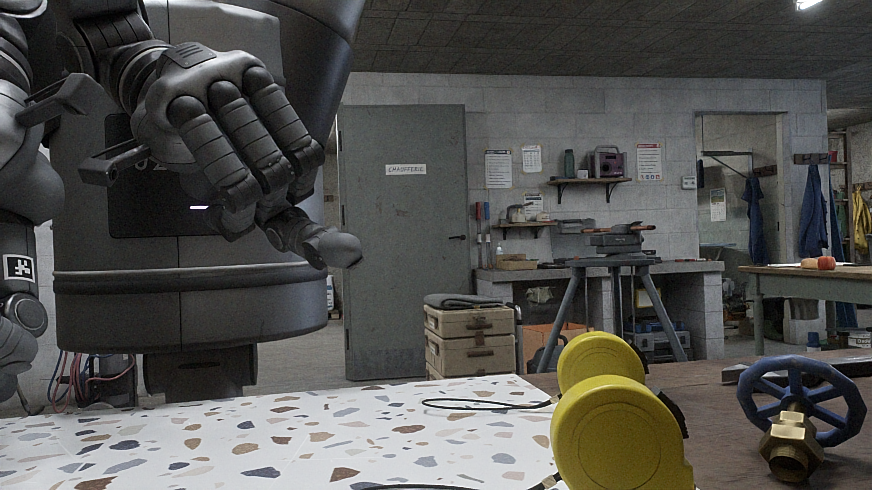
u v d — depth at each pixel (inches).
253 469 14.14
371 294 181.49
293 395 20.95
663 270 181.22
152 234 28.15
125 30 25.89
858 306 312.47
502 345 110.72
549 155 197.48
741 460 13.90
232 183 21.32
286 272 31.12
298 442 15.93
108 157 28.24
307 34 31.83
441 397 19.92
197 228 28.55
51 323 168.10
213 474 13.94
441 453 14.70
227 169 21.23
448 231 184.69
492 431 16.23
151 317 28.20
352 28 34.93
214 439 16.48
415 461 14.23
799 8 137.78
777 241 234.92
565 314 86.55
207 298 28.73
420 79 189.09
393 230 182.45
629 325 187.44
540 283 196.56
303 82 32.02
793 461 12.78
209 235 28.78
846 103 262.68
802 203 213.32
